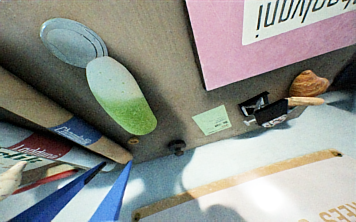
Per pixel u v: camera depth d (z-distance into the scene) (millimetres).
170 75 222
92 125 272
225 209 311
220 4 148
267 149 435
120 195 70
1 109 199
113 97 157
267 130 504
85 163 312
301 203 287
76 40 146
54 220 397
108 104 164
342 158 354
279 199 305
